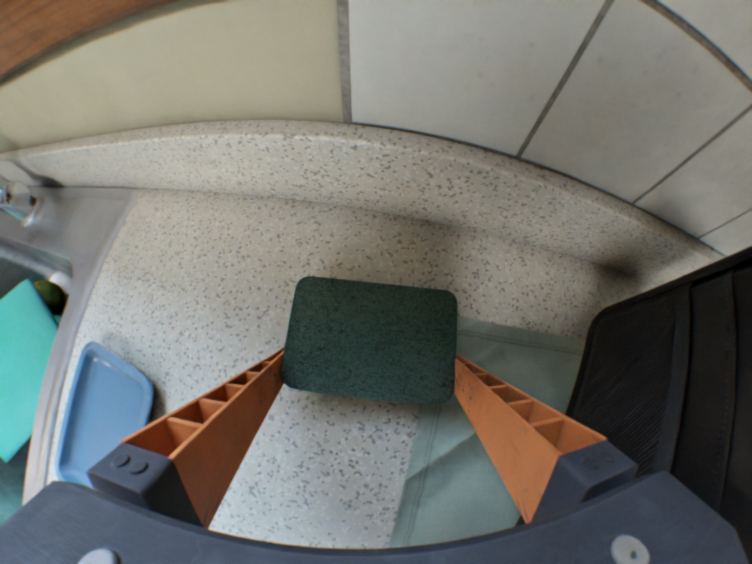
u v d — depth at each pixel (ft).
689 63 0.168
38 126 0.394
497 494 0.438
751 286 0.179
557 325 0.590
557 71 0.274
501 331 0.574
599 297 0.628
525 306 0.603
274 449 0.453
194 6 0.230
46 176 0.580
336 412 0.494
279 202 0.661
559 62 0.260
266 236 0.622
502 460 0.241
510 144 0.436
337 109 0.448
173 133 0.455
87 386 0.411
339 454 0.463
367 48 0.310
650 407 0.281
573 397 0.507
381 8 0.247
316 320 0.454
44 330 0.709
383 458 0.466
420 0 0.230
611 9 0.165
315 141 0.460
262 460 0.441
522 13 0.215
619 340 0.432
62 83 0.291
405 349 0.445
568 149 0.402
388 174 0.525
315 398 0.501
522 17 0.220
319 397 0.503
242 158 0.519
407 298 0.477
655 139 0.300
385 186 0.564
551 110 0.341
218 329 0.532
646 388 0.309
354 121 0.457
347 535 0.395
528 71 0.292
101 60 0.273
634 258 0.579
